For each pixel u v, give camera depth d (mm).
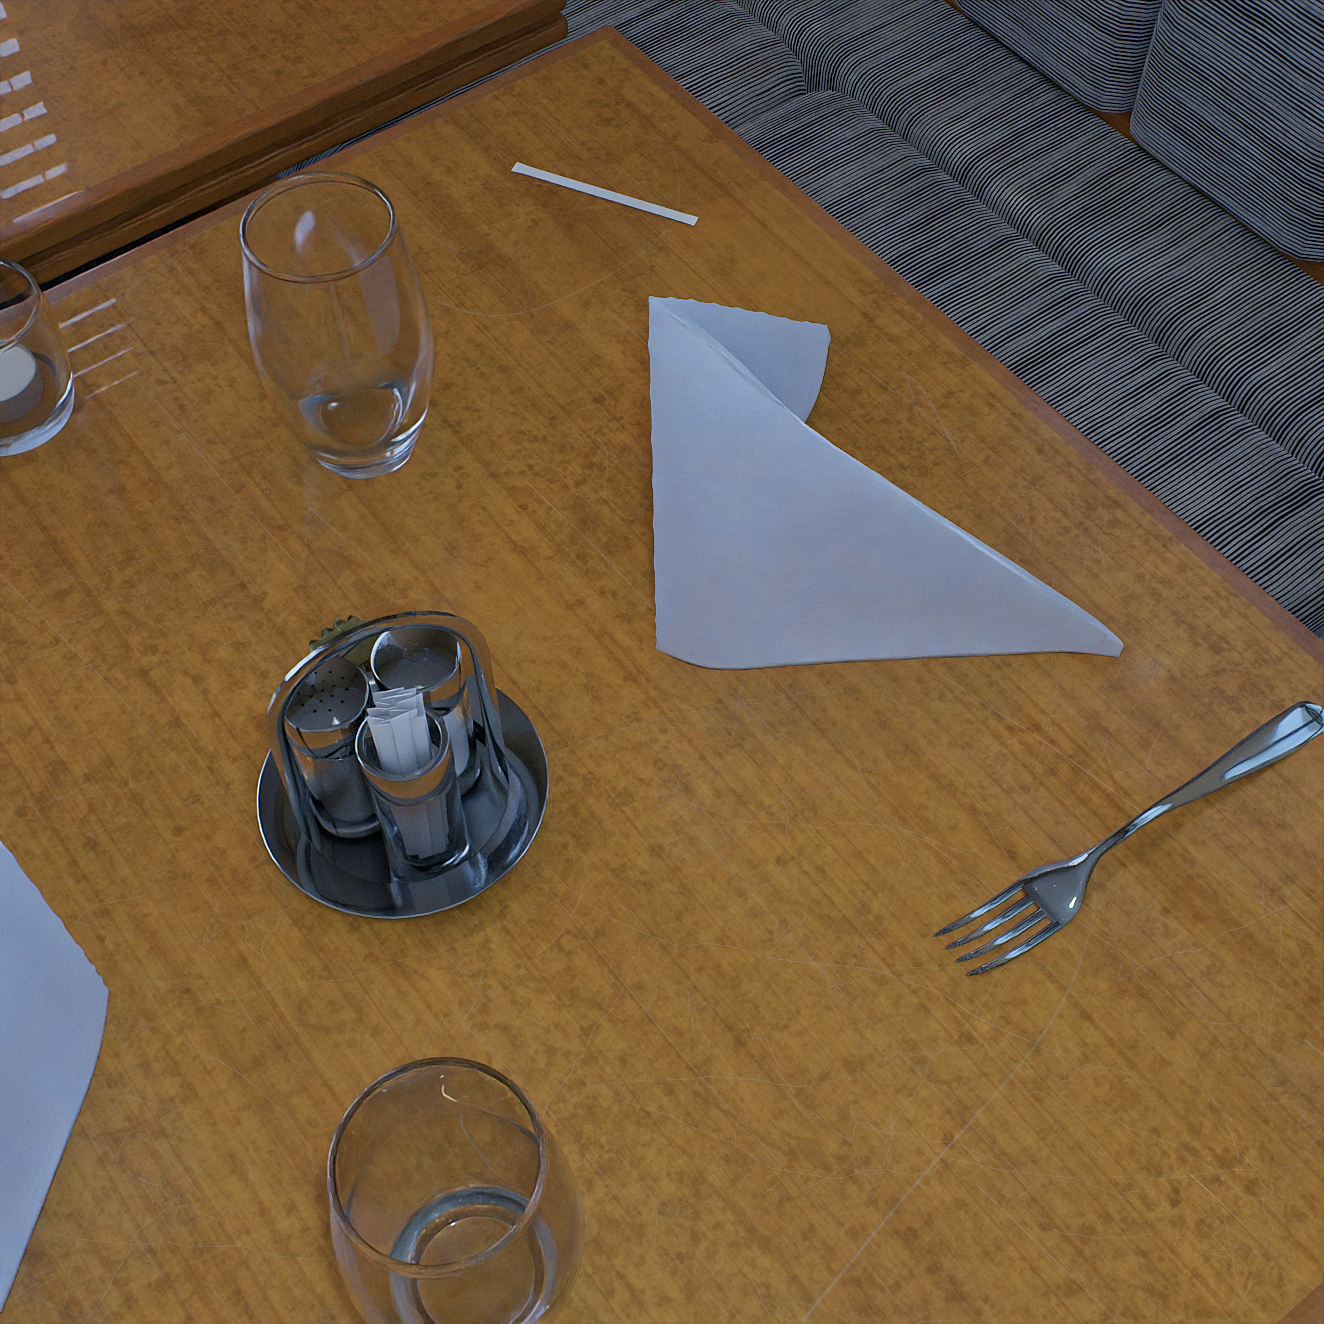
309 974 690
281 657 771
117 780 738
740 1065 669
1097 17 1319
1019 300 1276
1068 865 704
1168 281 1286
